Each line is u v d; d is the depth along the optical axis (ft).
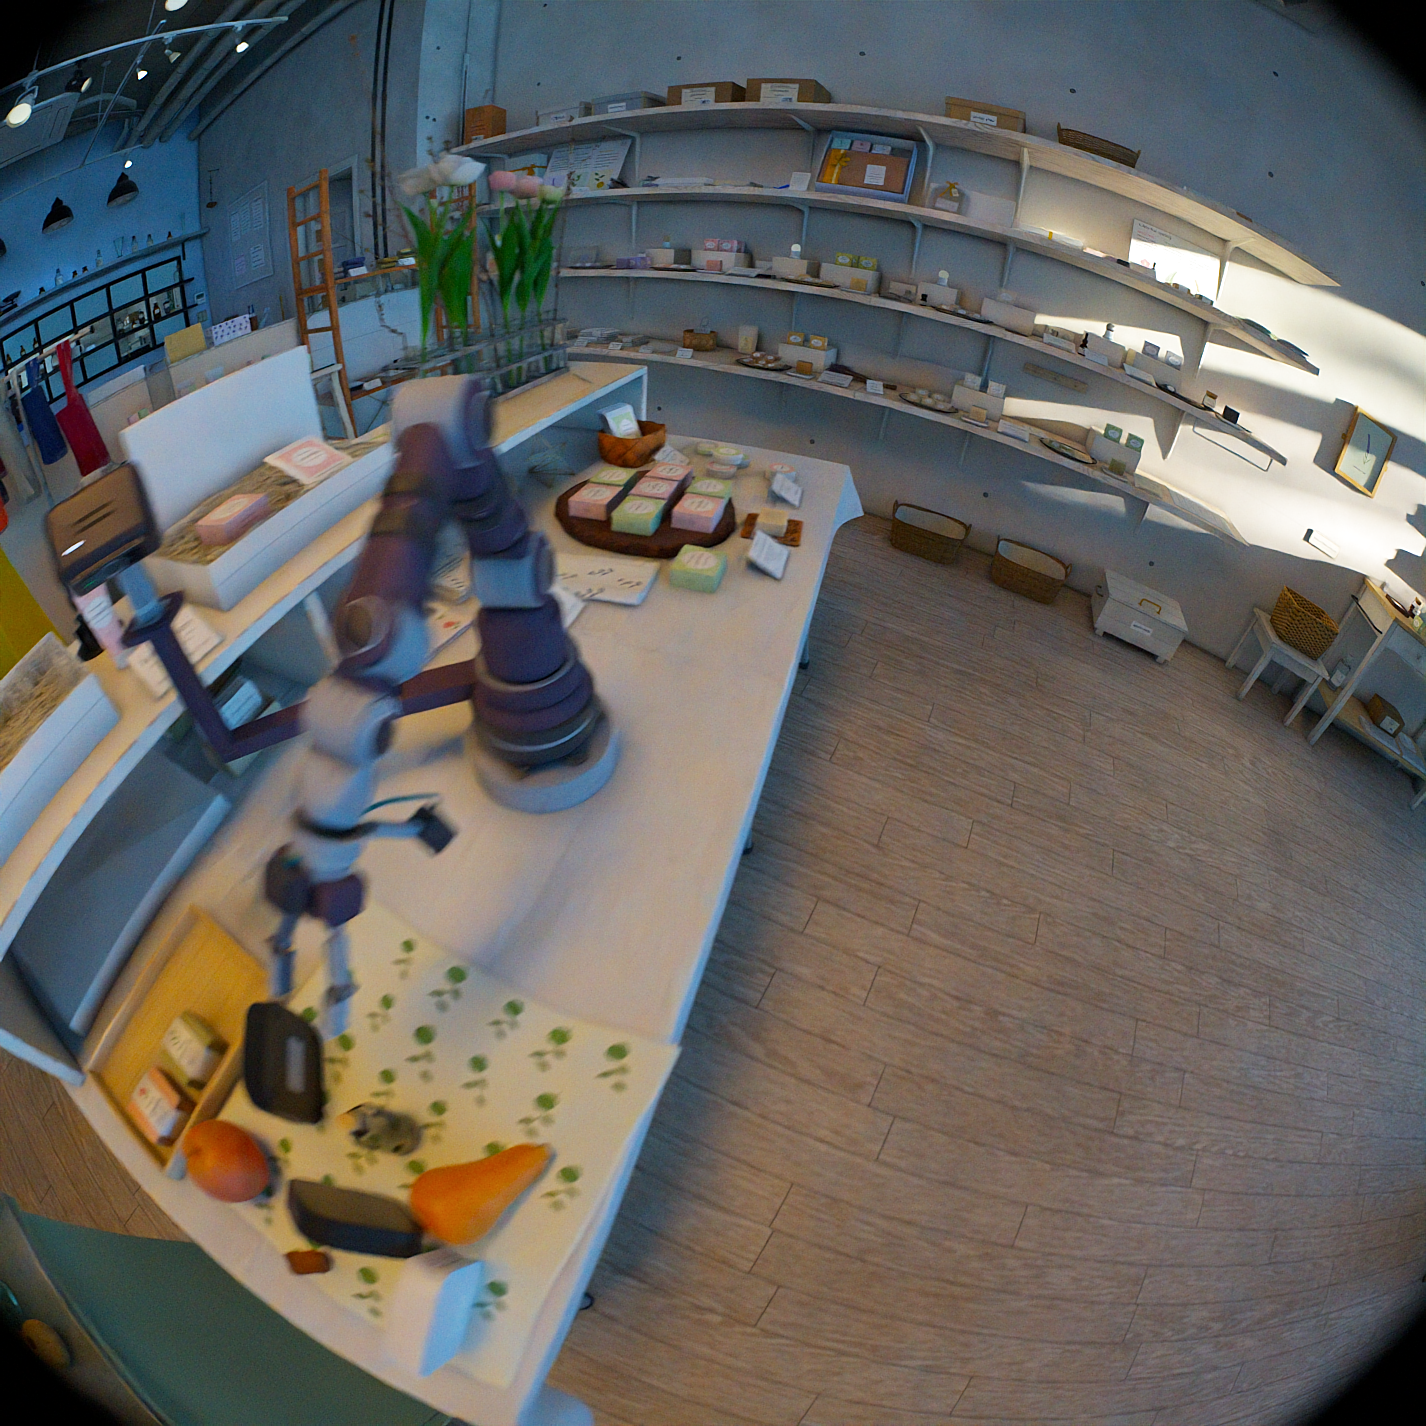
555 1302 0.889
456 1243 0.874
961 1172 2.802
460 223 2.309
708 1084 3.300
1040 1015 3.620
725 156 6.315
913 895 4.411
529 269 3.210
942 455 8.153
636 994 1.575
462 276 2.728
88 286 6.623
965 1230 2.483
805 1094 3.267
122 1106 0.886
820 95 4.784
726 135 6.047
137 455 1.569
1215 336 4.799
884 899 4.381
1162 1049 3.266
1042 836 4.858
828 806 5.024
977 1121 3.065
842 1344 1.945
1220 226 3.430
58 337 6.461
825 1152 2.969
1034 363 6.555
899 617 7.190
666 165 6.720
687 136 6.242
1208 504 6.214
